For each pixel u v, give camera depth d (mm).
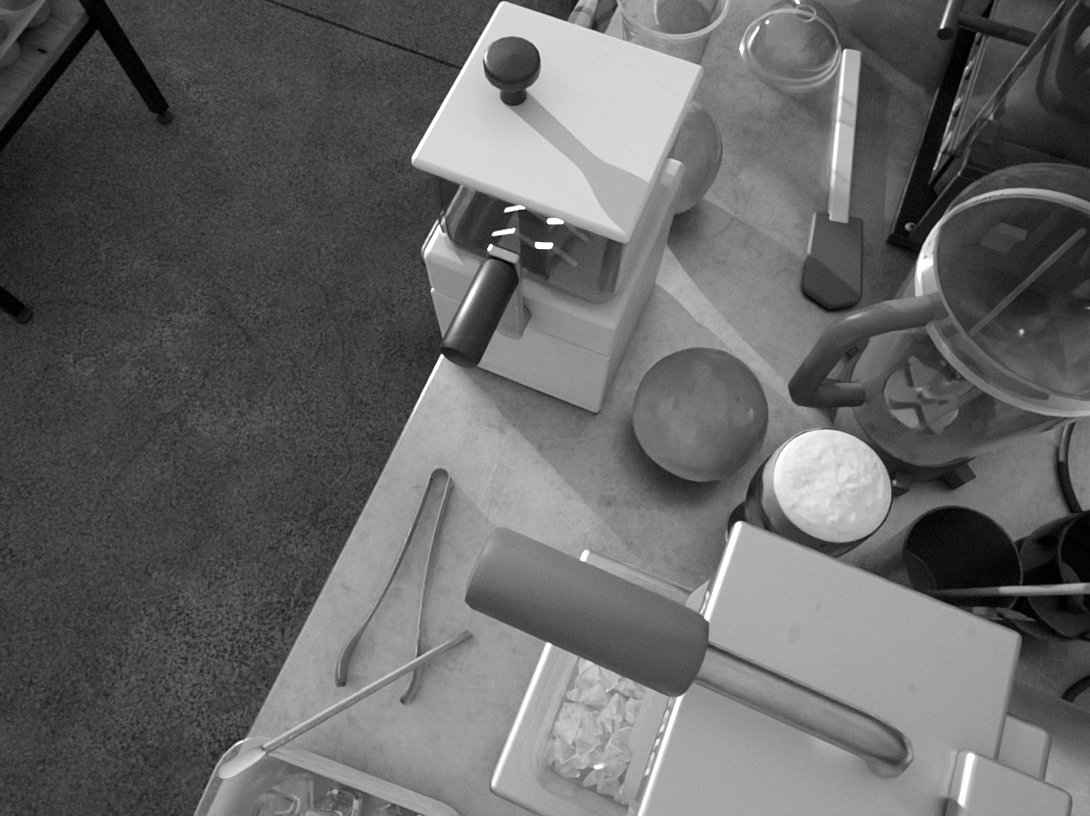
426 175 1789
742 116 788
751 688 234
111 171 1790
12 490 1541
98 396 1607
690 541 645
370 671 610
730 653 238
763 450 671
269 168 1794
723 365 593
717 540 645
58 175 1785
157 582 1482
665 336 707
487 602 235
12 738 1392
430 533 646
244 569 1490
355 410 1598
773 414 682
